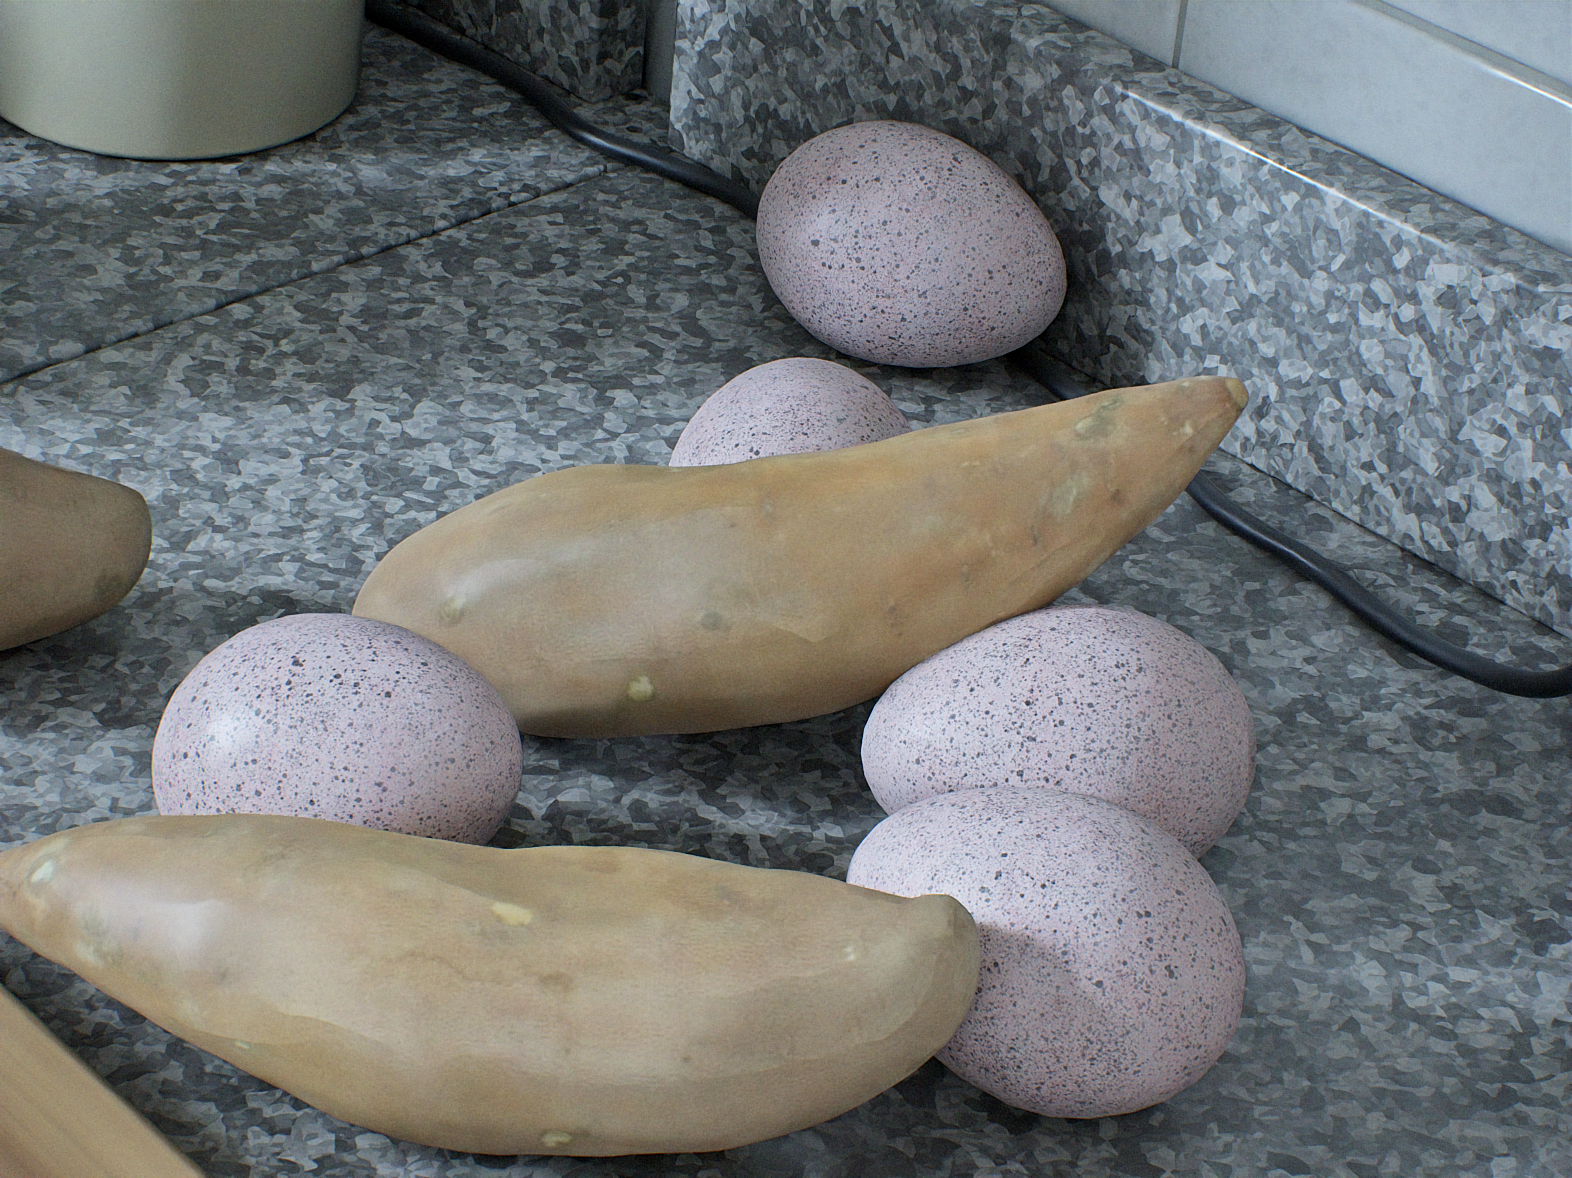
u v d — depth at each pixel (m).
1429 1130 0.756
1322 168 0.922
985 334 0.964
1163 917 0.720
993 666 0.787
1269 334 0.944
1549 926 0.814
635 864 0.719
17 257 1.006
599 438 0.951
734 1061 0.695
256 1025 0.709
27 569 0.829
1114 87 0.955
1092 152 0.967
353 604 0.882
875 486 0.796
